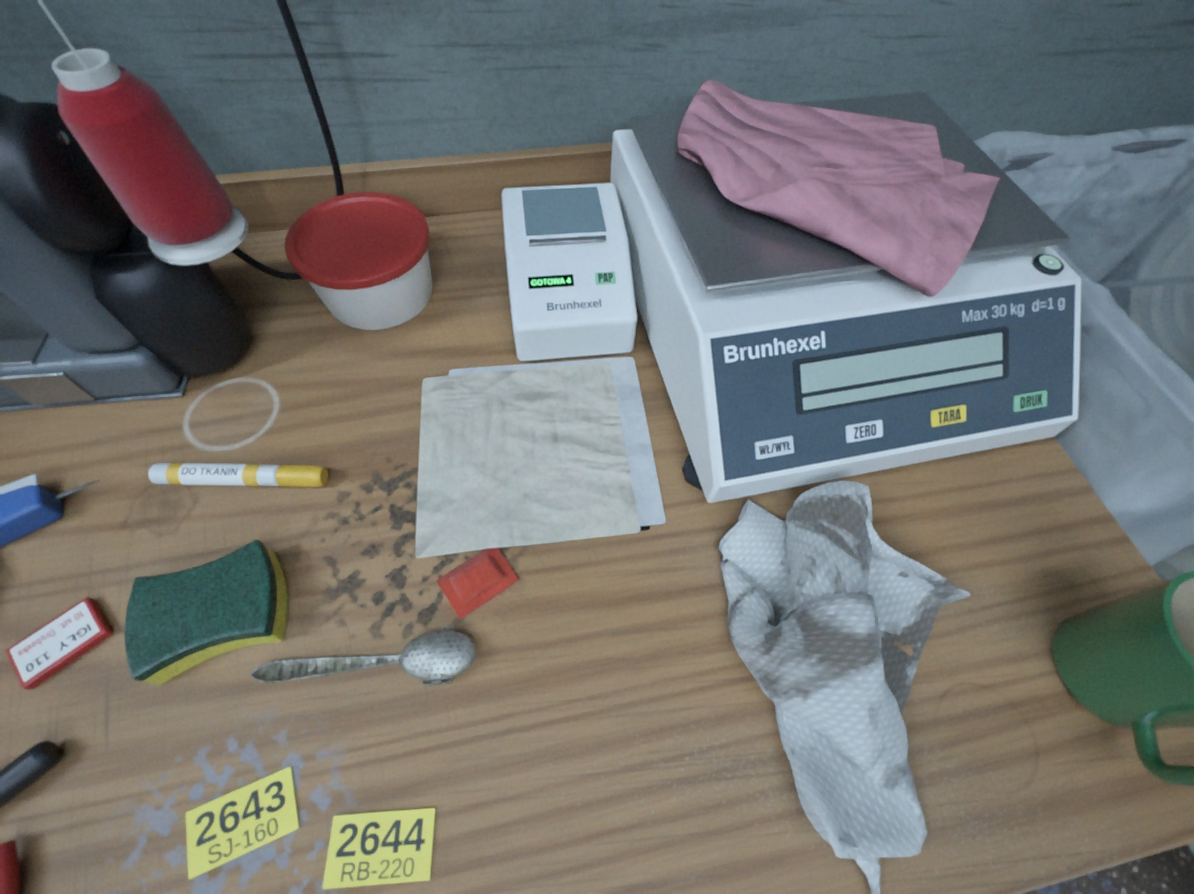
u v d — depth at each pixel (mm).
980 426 441
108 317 417
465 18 495
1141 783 357
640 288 520
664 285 447
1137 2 606
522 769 349
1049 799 350
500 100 559
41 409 476
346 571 411
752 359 399
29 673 360
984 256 444
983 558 434
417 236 504
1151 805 351
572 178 624
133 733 352
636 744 358
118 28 453
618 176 529
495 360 522
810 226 404
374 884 315
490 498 442
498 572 405
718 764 354
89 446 459
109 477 445
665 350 475
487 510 437
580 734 360
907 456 442
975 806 347
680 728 364
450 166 585
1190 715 321
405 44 502
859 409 420
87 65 325
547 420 484
